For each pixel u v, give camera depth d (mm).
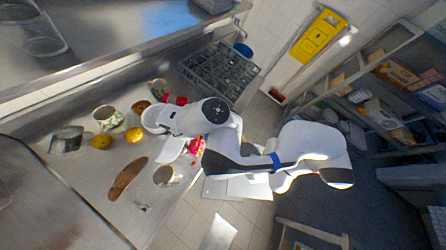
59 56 314
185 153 736
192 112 314
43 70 287
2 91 247
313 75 1785
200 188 1336
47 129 596
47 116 579
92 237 405
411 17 1090
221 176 306
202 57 1166
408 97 1074
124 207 550
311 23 1458
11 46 291
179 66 949
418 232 1968
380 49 1180
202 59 1171
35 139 566
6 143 476
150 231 540
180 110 390
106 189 560
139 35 435
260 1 1587
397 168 2118
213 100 320
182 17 575
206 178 1391
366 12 1202
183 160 715
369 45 1288
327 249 1437
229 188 843
